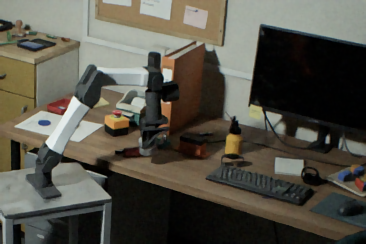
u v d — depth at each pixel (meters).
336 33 3.489
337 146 3.662
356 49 3.287
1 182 3.350
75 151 3.519
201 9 3.756
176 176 3.348
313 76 3.409
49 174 3.285
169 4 3.827
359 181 3.276
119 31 4.037
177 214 4.238
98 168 3.630
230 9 3.698
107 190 3.586
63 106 3.932
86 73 3.212
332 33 3.498
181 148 3.545
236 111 3.859
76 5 4.114
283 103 3.509
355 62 3.304
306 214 3.113
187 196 4.167
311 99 3.441
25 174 3.418
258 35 3.479
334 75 3.363
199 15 3.771
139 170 3.383
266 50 3.480
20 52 3.993
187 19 3.807
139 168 3.399
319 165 3.480
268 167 3.447
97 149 3.542
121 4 3.960
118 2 3.965
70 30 4.184
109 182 3.578
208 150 3.571
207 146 3.606
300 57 3.413
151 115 3.324
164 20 3.874
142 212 3.892
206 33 3.785
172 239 4.291
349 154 3.584
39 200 3.231
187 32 3.834
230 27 3.728
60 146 3.248
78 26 4.151
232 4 3.685
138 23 3.951
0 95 4.118
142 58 4.023
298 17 3.550
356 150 3.623
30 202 3.215
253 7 3.639
